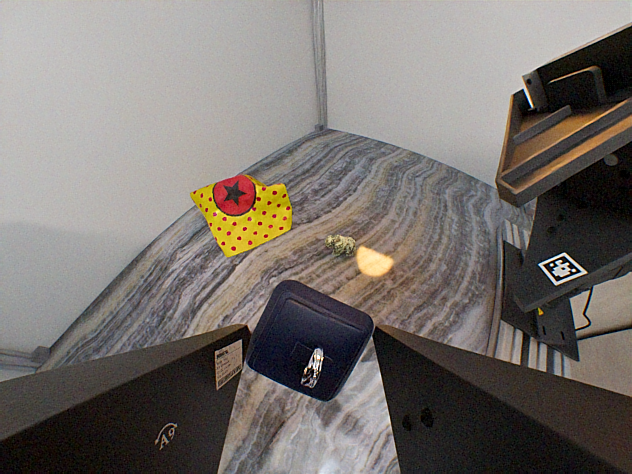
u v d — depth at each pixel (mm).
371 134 662
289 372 78
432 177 495
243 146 514
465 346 213
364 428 164
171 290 302
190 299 292
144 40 169
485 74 287
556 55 154
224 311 279
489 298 254
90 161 200
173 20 181
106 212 262
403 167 528
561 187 58
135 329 244
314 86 602
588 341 419
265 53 382
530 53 187
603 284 328
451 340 224
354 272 317
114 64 156
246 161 552
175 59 234
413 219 388
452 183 477
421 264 316
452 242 342
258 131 528
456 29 252
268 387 205
